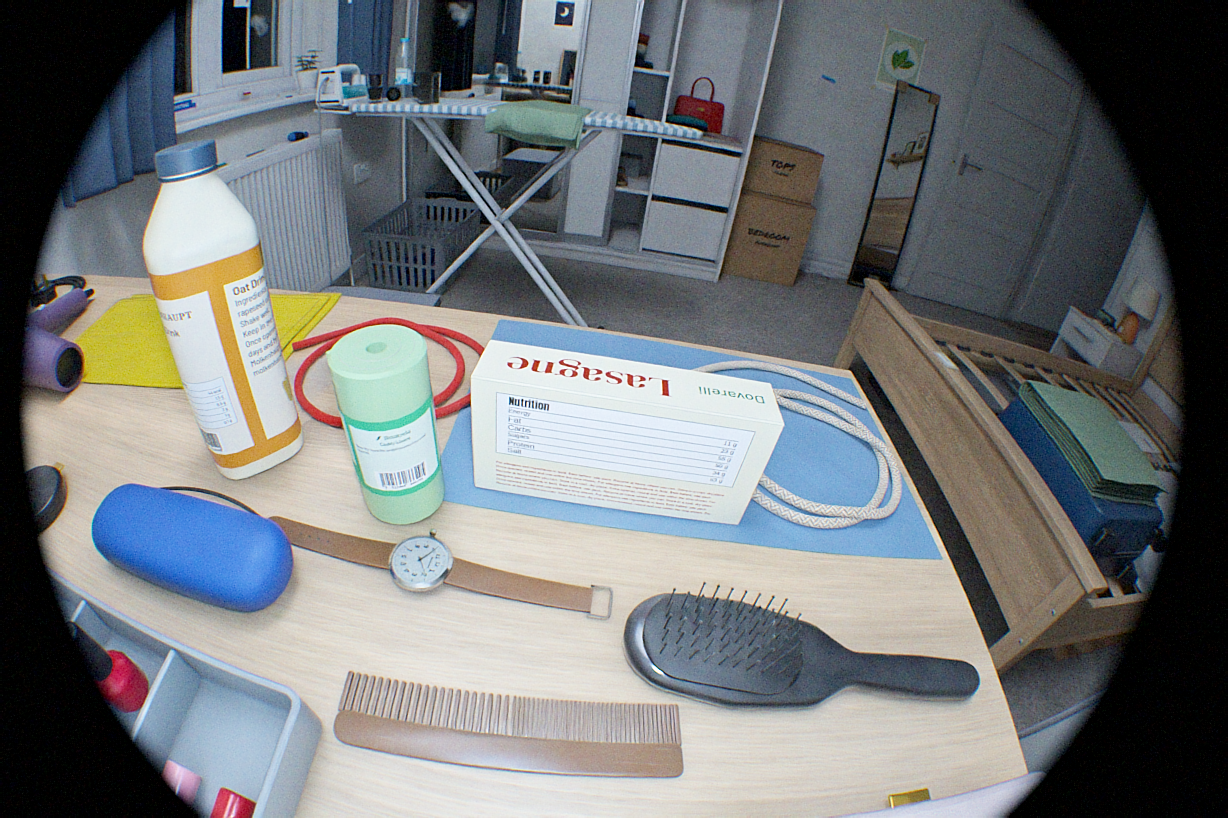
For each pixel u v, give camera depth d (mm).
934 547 351
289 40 1518
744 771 213
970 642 280
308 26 1551
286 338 464
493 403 304
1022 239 2862
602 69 2194
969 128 2504
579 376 308
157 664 194
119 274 902
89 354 395
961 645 278
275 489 318
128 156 707
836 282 3134
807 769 214
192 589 218
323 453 354
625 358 517
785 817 193
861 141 2775
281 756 156
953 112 2553
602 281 2554
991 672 259
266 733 188
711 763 217
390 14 1677
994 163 2600
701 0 2372
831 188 2982
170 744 161
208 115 1057
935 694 236
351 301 549
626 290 2500
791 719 238
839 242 3189
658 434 308
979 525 1067
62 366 336
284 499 312
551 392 296
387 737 203
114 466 296
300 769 170
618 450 318
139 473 298
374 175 2221
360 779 185
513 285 2385
